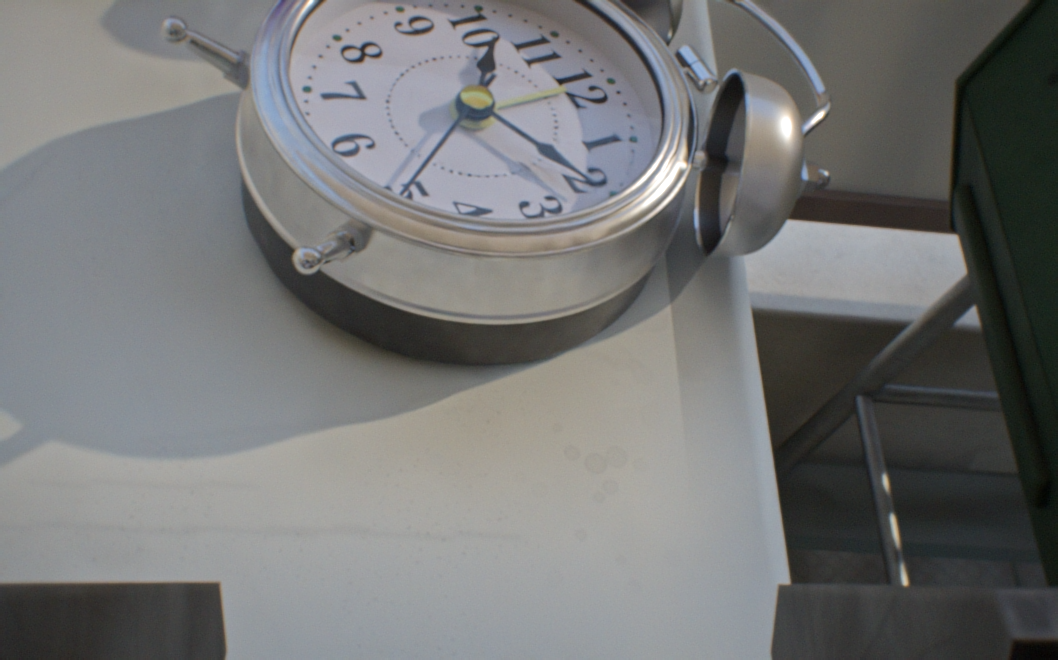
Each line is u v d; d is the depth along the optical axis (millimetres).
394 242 359
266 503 359
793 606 190
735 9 1121
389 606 348
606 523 370
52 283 387
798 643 186
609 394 393
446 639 345
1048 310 898
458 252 357
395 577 352
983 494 1505
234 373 379
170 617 169
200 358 381
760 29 1135
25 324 379
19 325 378
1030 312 911
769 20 448
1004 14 1132
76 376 372
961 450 1494
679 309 414
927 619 130
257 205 382
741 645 355
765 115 391
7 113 419
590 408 390
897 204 1263
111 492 354
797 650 187
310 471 366
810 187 411
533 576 358
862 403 1319
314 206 365
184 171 416
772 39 1143
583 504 372
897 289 1373
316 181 361
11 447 357
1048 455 901
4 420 361
